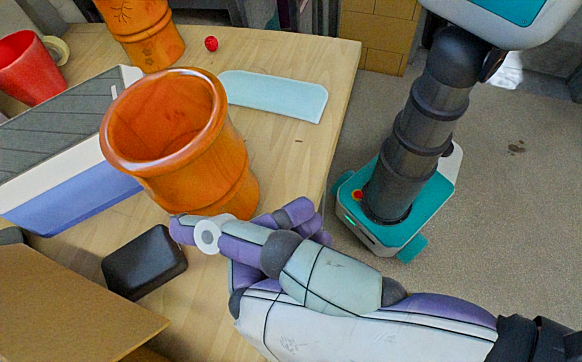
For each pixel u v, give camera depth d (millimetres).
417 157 635
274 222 158
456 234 1157
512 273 1057
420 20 1359
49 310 167
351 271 105
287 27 926
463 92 468
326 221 1241
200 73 207
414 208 999
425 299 97
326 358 97
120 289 256
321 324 99
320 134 347
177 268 268
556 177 1221
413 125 581
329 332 97
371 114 1474
